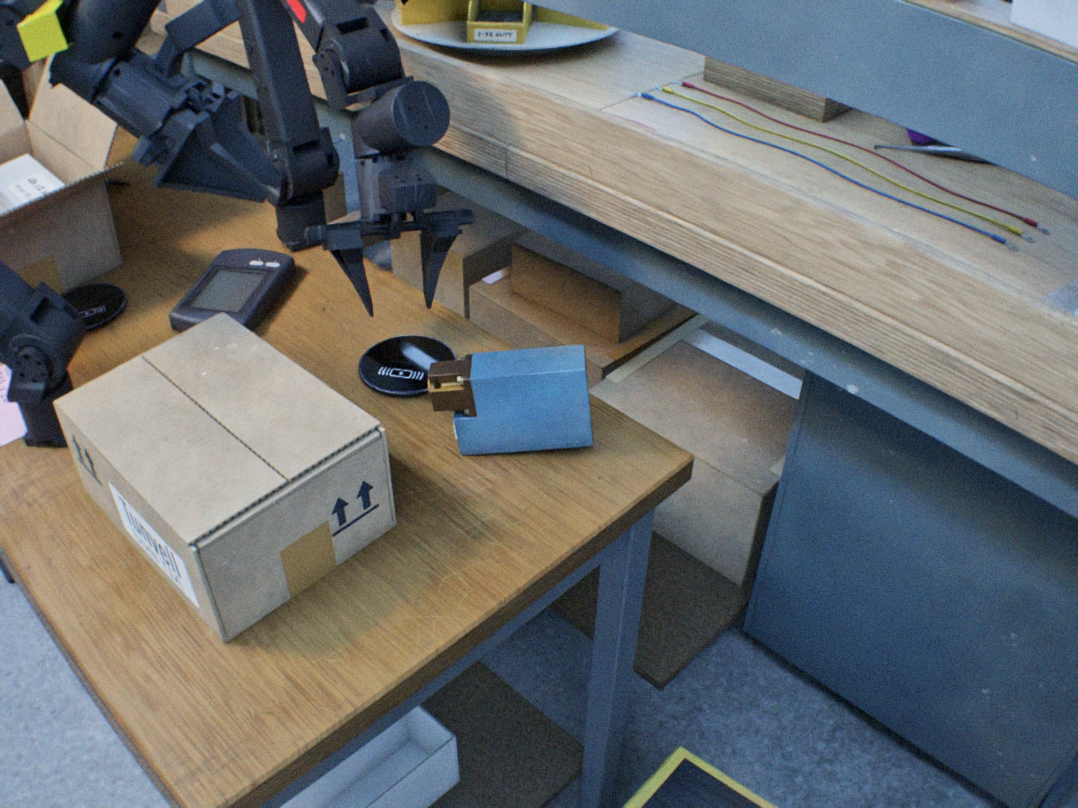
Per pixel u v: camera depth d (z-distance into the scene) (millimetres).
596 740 1172
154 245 1184
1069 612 1000
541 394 843
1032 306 689
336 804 1186
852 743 1467
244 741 649
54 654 1554
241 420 752
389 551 796
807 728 1492
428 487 856
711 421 1502
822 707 1523
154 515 682
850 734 1480
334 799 1190
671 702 1536
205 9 632
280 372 801
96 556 778
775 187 819
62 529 800
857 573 1227
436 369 848
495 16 1243
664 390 1560
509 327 1857
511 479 866
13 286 803
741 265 880
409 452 891
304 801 1138
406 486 856
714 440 1468
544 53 1276
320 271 1133
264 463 715
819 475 1202
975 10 634
